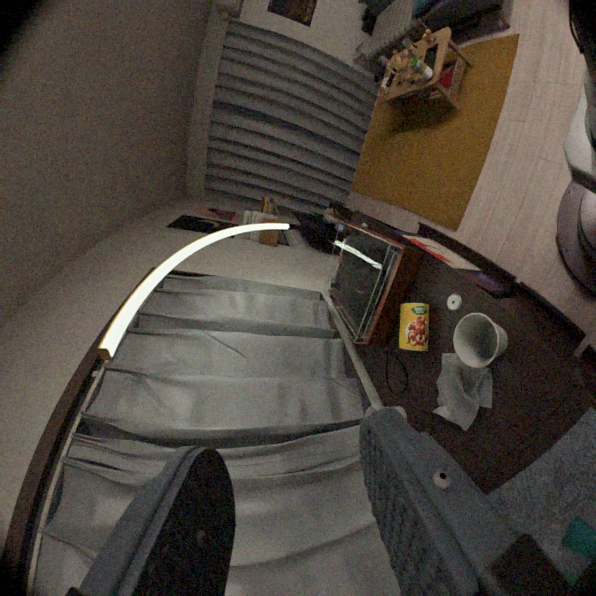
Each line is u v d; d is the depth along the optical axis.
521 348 0.241
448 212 1.166
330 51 1.730
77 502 0.190
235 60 1.525
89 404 0.338
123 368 0.434
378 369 0.619
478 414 0.300
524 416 0.215
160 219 1.370
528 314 0.428
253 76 1.675
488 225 0.902
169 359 0.550
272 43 1.514
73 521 0.159
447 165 1.151
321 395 0.610
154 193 1.441
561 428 0.151
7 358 0.226
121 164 0.898
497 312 0.291
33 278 0.405
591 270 0.367
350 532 0.309
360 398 0.650
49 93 0.244
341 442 0.477
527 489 0.173
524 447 0.202
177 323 0.663
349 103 2.041
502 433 0.246
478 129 0.874
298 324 0.814
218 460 0.057
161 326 0.651
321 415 0.576
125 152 0.902
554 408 0.170
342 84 1.903
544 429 0.177
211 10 1.180
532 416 0.202
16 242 0.297
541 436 0.179
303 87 1.844
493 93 0.717
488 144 0.829
